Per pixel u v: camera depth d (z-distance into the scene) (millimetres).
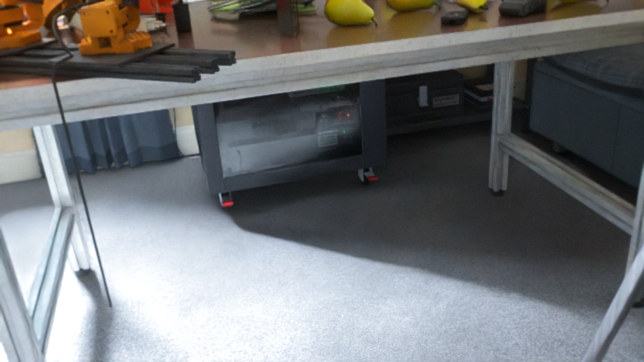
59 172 1613
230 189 1942
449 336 1405
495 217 1896
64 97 927
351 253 1759
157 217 2045
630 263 1431
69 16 1370
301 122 1993
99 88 926
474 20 1129
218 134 1963
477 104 2522
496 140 1944
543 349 1346
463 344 1377
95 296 1645
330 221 1942
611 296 1500
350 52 1008
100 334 1495
